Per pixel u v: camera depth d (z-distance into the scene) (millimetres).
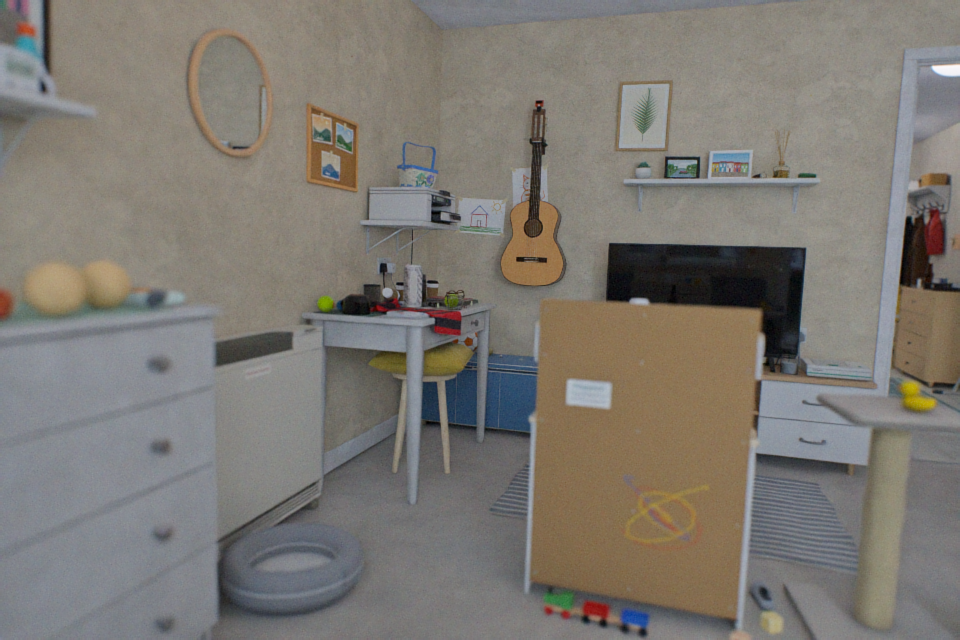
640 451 1777
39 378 1116
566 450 1841
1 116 1442
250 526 2125
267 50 2317
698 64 3465
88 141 1653
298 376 2338
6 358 1059
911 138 3284
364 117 3029
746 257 3270
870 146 3256
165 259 1921
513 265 3718
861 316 3336
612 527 1820
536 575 1902
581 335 1798
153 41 1831
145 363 1336
